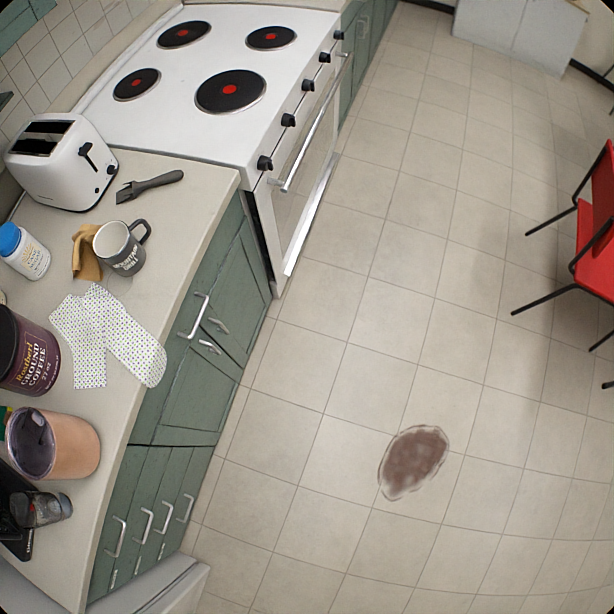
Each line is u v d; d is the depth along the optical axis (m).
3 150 0.736
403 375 1.592
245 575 1.341
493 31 2.126
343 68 1.127
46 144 0.674
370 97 2.091
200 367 1.042
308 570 1.347
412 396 1.563
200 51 1.001
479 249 1.763
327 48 1.077
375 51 2.098
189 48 1.012
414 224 1.809
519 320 1.648
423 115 2.042
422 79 2.154
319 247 1.781
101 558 0.669
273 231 1.203
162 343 0.738
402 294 1.701
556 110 2.107
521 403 1.530
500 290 1.696
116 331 0.717
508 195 1.861
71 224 0.808
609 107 2.185
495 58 2.276
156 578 1.008
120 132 0.900
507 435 1.491
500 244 1.770
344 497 1.444
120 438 0.659
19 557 0.520
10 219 0.827
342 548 1.375
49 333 0.703
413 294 1.700
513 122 2.042
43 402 0.678
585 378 1.545
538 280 1.707
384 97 2.091
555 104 2.129
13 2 0.287
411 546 1.364
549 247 1.763
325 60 1.034
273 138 0.937
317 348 1.638
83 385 0.687
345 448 1.507
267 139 0.901
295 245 1.568
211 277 0.933
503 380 1.567
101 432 0.661
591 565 1.218
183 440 1.048
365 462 1.487
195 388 1.048
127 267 0.720
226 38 1.020
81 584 0.552
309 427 1.538
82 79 0.911
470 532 1.366
